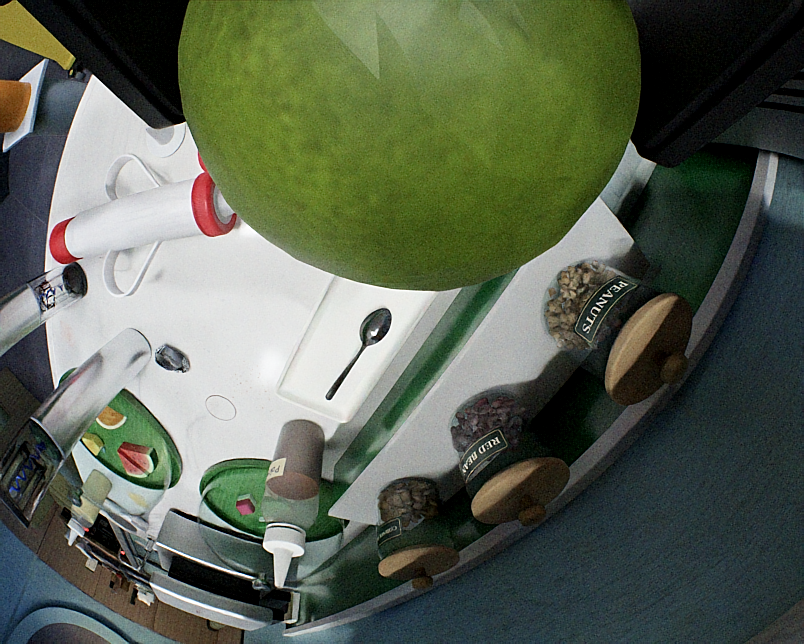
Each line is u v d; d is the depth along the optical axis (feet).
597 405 0.787
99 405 0.608
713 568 0.253
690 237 0.666
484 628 0.673
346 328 0.986
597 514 0.649
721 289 0.510
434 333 1.015
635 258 0.726
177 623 4.066
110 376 0.680
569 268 0.671
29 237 2.494
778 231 0.376
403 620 0.973
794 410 0.246
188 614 4.633
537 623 0.553
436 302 1.003
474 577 0.865
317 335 0.983
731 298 0.505
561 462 0.581
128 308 0.846
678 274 0.682
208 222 0.636
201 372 0.999
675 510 0.454
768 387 0.349
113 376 0.694
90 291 0.784
